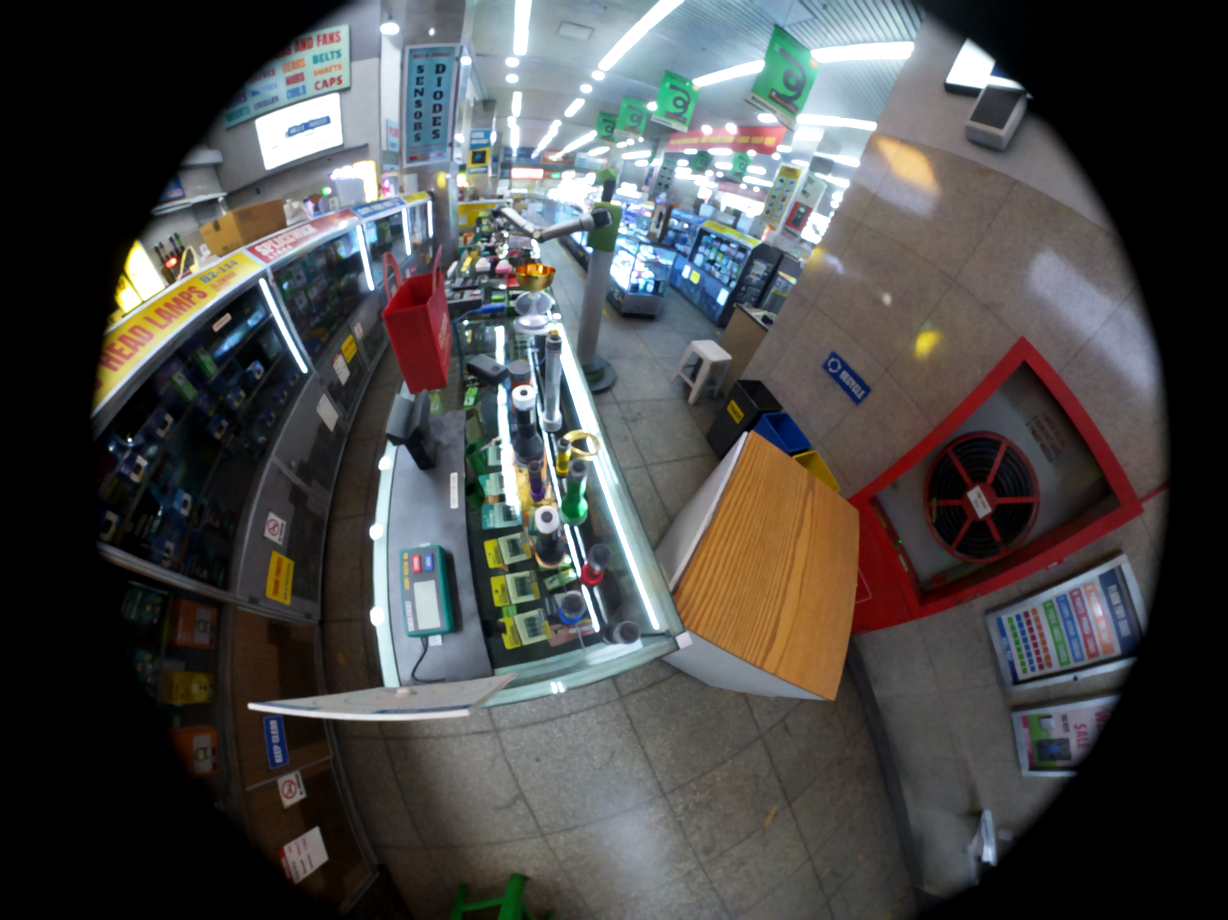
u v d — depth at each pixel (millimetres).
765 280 3020
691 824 577
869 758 749
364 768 378
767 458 926
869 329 986
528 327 743
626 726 894
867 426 1132
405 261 1950
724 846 477
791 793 670
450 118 1317
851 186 698
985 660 402
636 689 1012
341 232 779
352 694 134
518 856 351
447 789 488
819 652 539
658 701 991
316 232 577
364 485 1186
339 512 1040
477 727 733
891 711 815
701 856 441
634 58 1616
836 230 919
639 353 2572
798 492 867
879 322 921
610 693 980
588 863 388
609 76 2324
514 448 473
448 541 363
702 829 556
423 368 488
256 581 362
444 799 449
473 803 484
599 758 774
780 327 1523
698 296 3689
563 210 4863
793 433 1585
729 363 2096
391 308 387
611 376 2170
